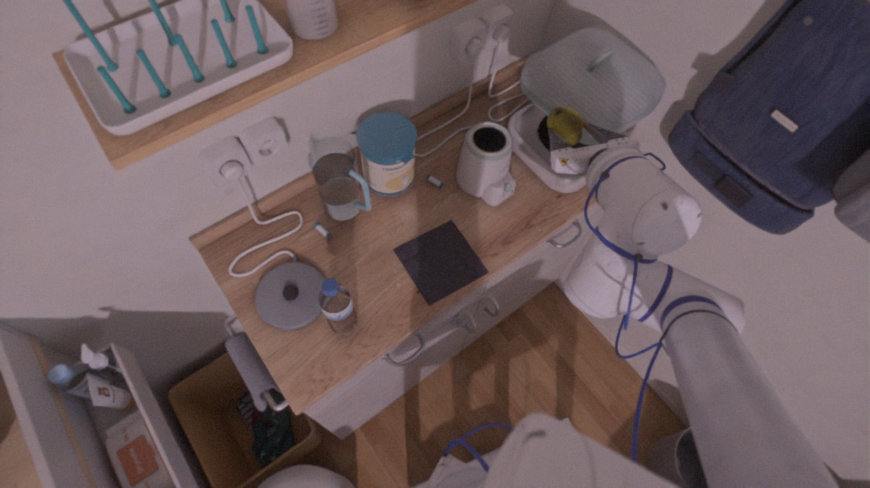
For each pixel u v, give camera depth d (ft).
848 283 3.296
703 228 4.103
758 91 2.856
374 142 3.450
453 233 3.736
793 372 4.114
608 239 2.288
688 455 5.768
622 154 2.385
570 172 2.693
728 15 3.020
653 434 5.875
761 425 1.258
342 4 2.256
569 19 4.090
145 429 3.218
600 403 6.019
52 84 2.138
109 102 1.911
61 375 2.975
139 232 3.149
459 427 5.817
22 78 2.042
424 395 5.970
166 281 3.709
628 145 2.669
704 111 3.315
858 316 3.360
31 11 1.884
